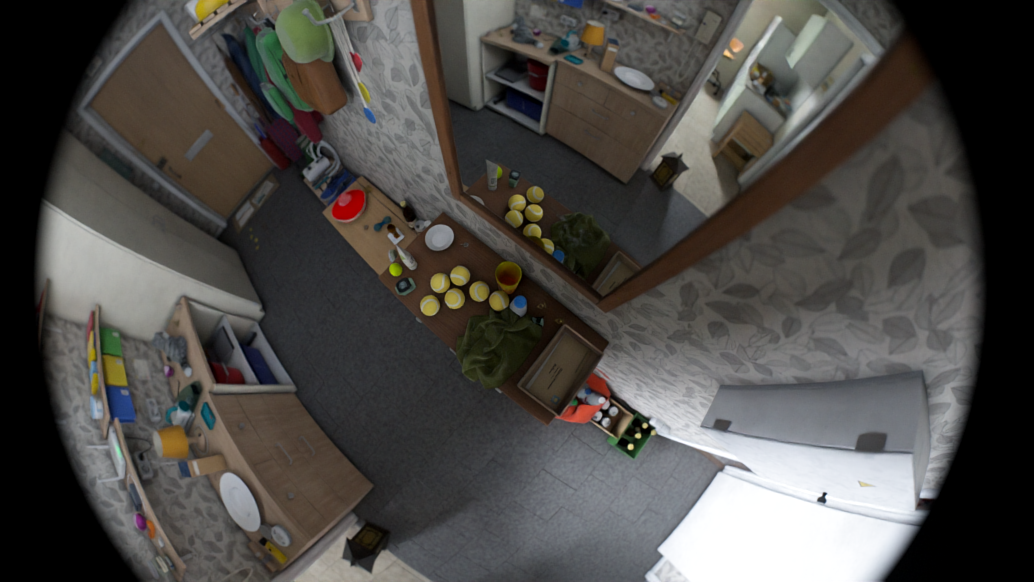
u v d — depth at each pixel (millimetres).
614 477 1446
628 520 1335
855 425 146
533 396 803
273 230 1878
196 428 648
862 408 147
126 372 407
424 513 1320
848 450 136
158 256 668
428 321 882
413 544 1228
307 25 278
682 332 518
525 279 942
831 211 140
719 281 340
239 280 1475
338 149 1482
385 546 1193
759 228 230
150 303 649
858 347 168
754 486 1024
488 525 1319
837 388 215
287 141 1764
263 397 1122
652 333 623
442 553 1222
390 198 1515
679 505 1354
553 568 1208
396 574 1116
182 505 327
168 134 842
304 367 1560
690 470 1445
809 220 168
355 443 1436
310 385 1526
